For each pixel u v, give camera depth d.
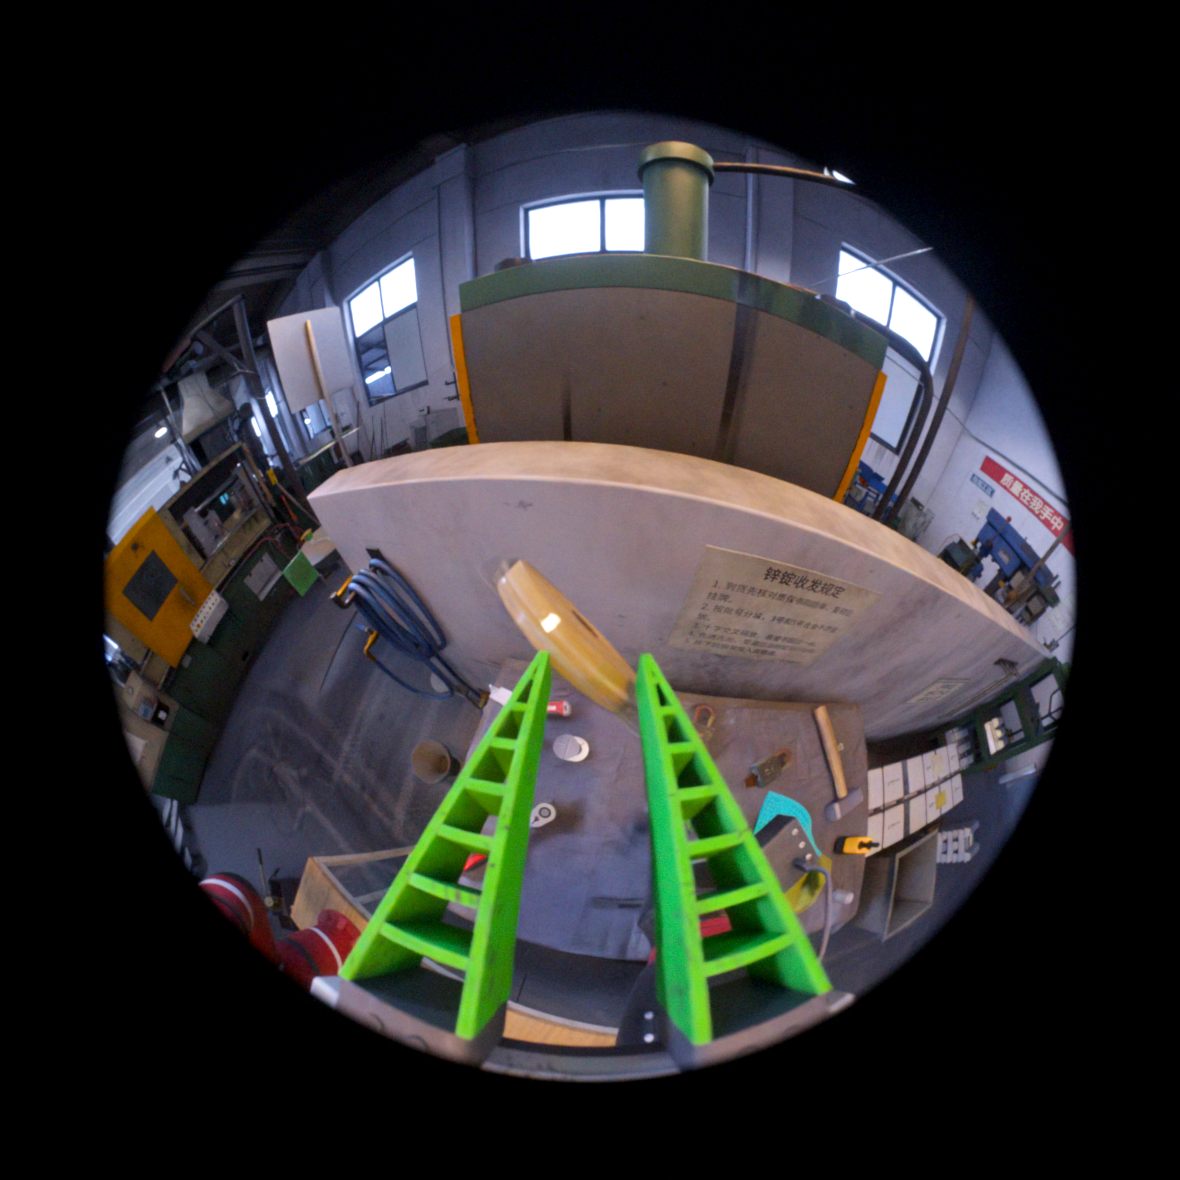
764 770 0.342
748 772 0.362
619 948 0.154
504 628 0.509
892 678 0.345
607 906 0.213
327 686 1.178
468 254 1.197
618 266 0.157
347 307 1.457
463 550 0.361
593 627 0.210
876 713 0.508
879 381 0.133
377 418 3.531
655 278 0.163
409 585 0.472
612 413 0.335
